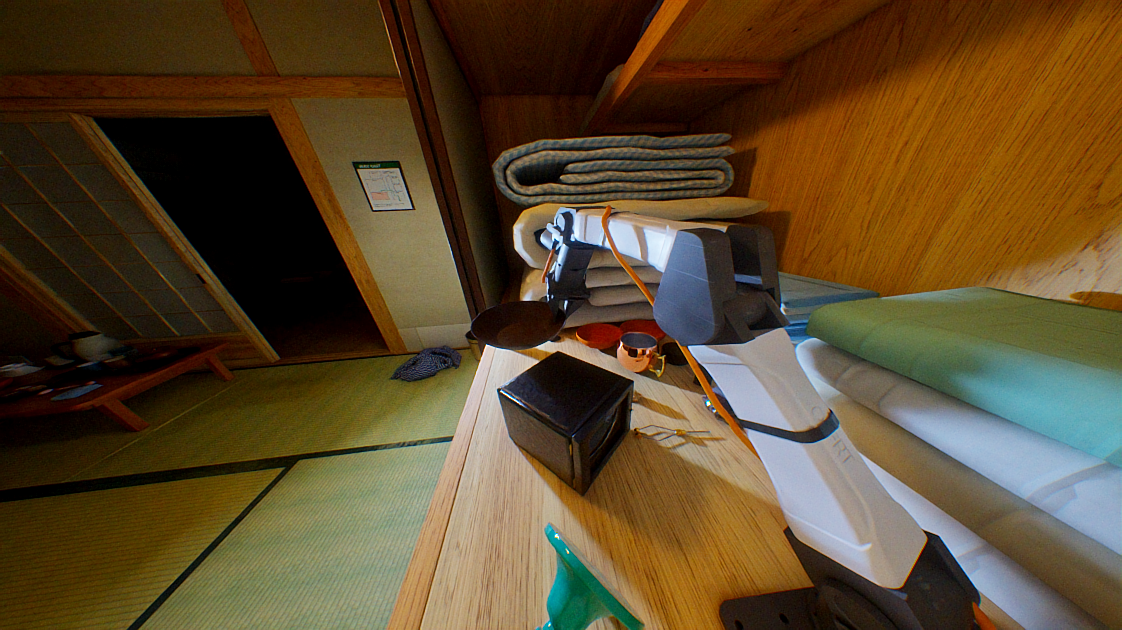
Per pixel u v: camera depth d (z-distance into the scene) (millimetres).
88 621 638
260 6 1026
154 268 1454
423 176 1366
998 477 197
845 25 489
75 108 1095
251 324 1706
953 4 374
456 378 1547
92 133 1168
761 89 683
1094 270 302
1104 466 165
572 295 446
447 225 687
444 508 306
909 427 245
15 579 723
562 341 699
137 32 1021
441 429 1175
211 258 3366
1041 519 186
